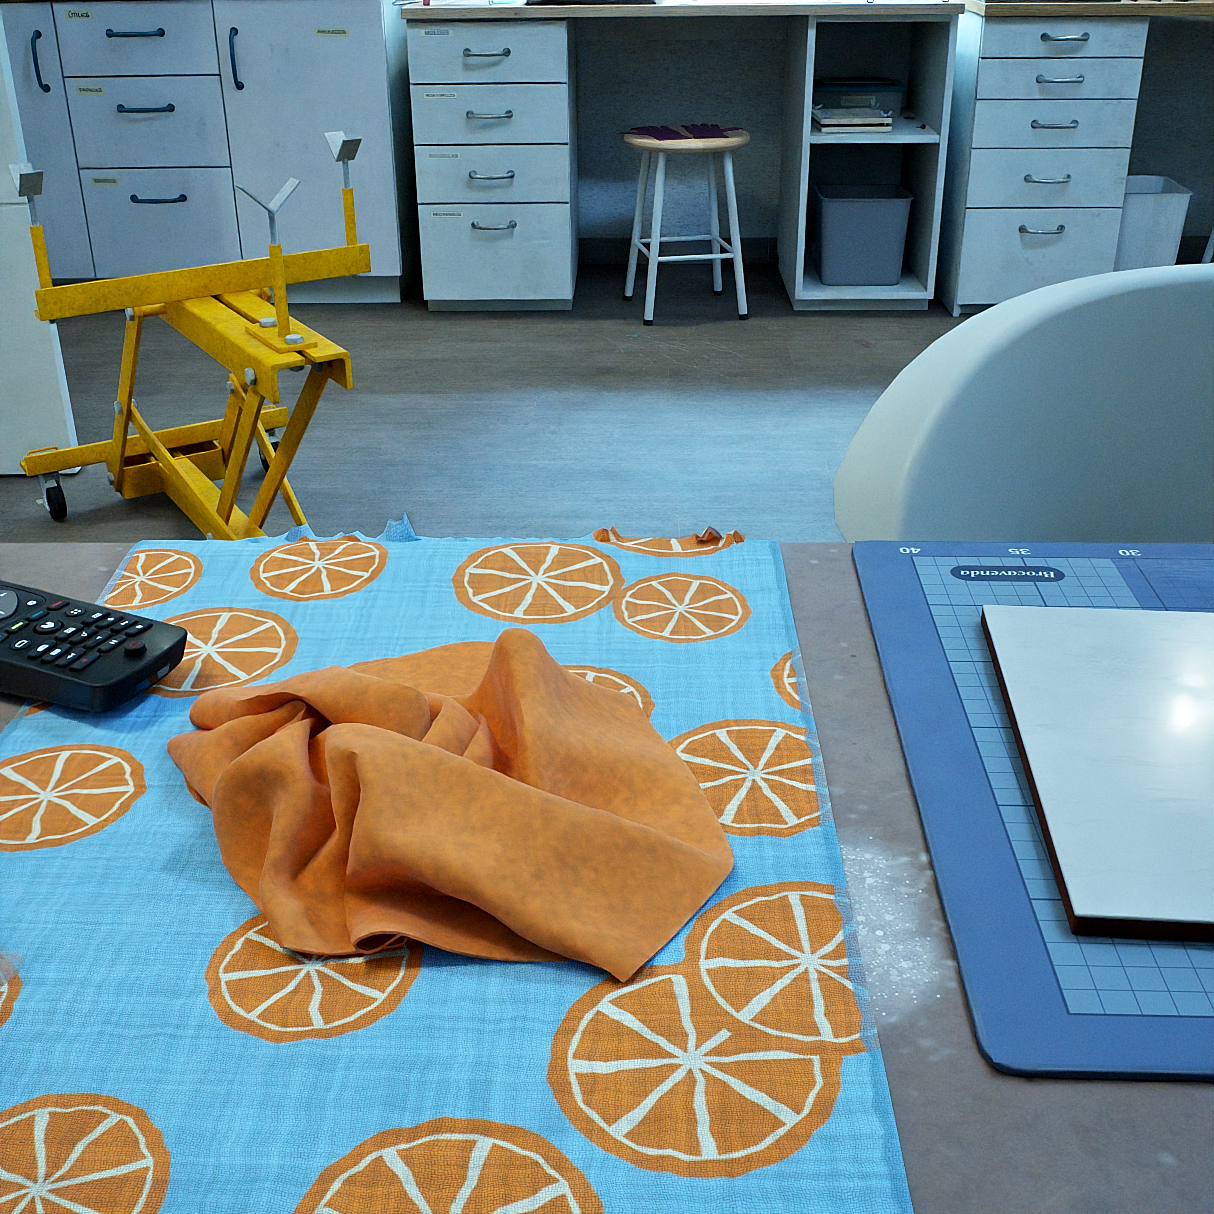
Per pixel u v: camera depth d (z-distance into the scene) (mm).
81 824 475
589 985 403
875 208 3703
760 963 411
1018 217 3612
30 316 2648
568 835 426
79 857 459
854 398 3162
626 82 4081
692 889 432
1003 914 427
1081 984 399
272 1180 344
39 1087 370
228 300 2120
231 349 1955
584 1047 382
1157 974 402
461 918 427
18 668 535
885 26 3935
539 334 3637
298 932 416
